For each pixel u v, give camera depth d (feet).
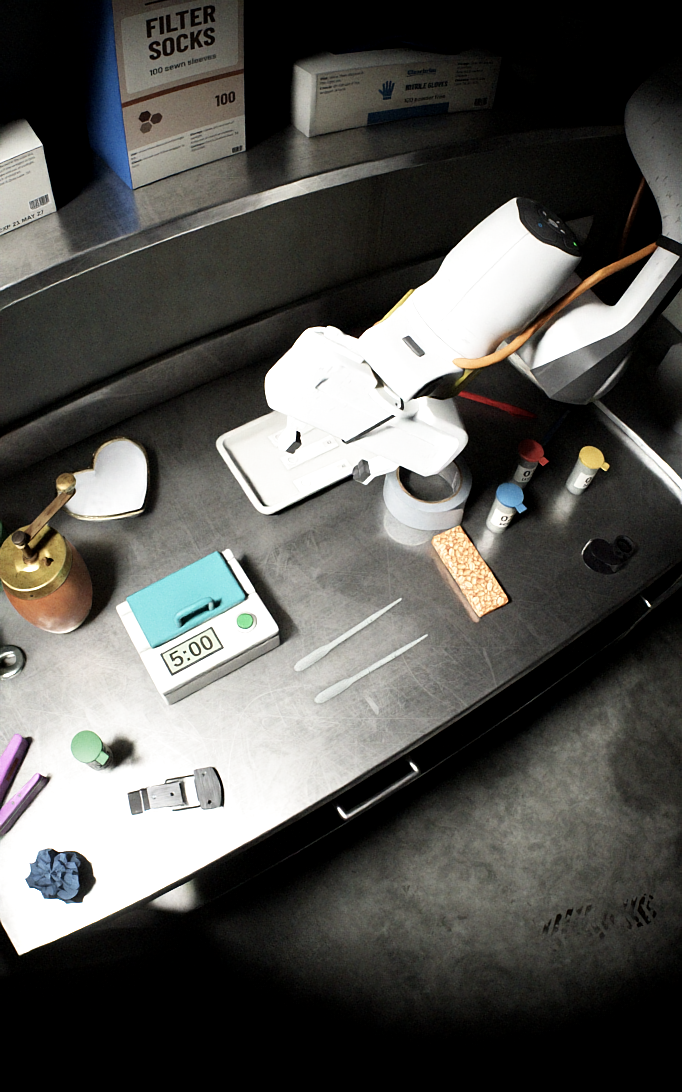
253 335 3.220
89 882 2.207
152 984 4.420
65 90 1.752
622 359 1.906
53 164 1.764
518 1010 4.470
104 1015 4.235
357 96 1.796
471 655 2.733
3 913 2.102
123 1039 4.150
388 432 2.154
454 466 3.000
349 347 1.927
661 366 3.354
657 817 5.271
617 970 4.622
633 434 3.294
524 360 2.067
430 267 3.520
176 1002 4.368
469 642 2.758
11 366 2.573
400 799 5.278
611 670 5.899
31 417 2.832
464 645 2.751
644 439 3.276
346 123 1.870
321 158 1.793
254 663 2.660
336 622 2.763
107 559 2.825
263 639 2.549
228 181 1.711
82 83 1.573
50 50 1.582
